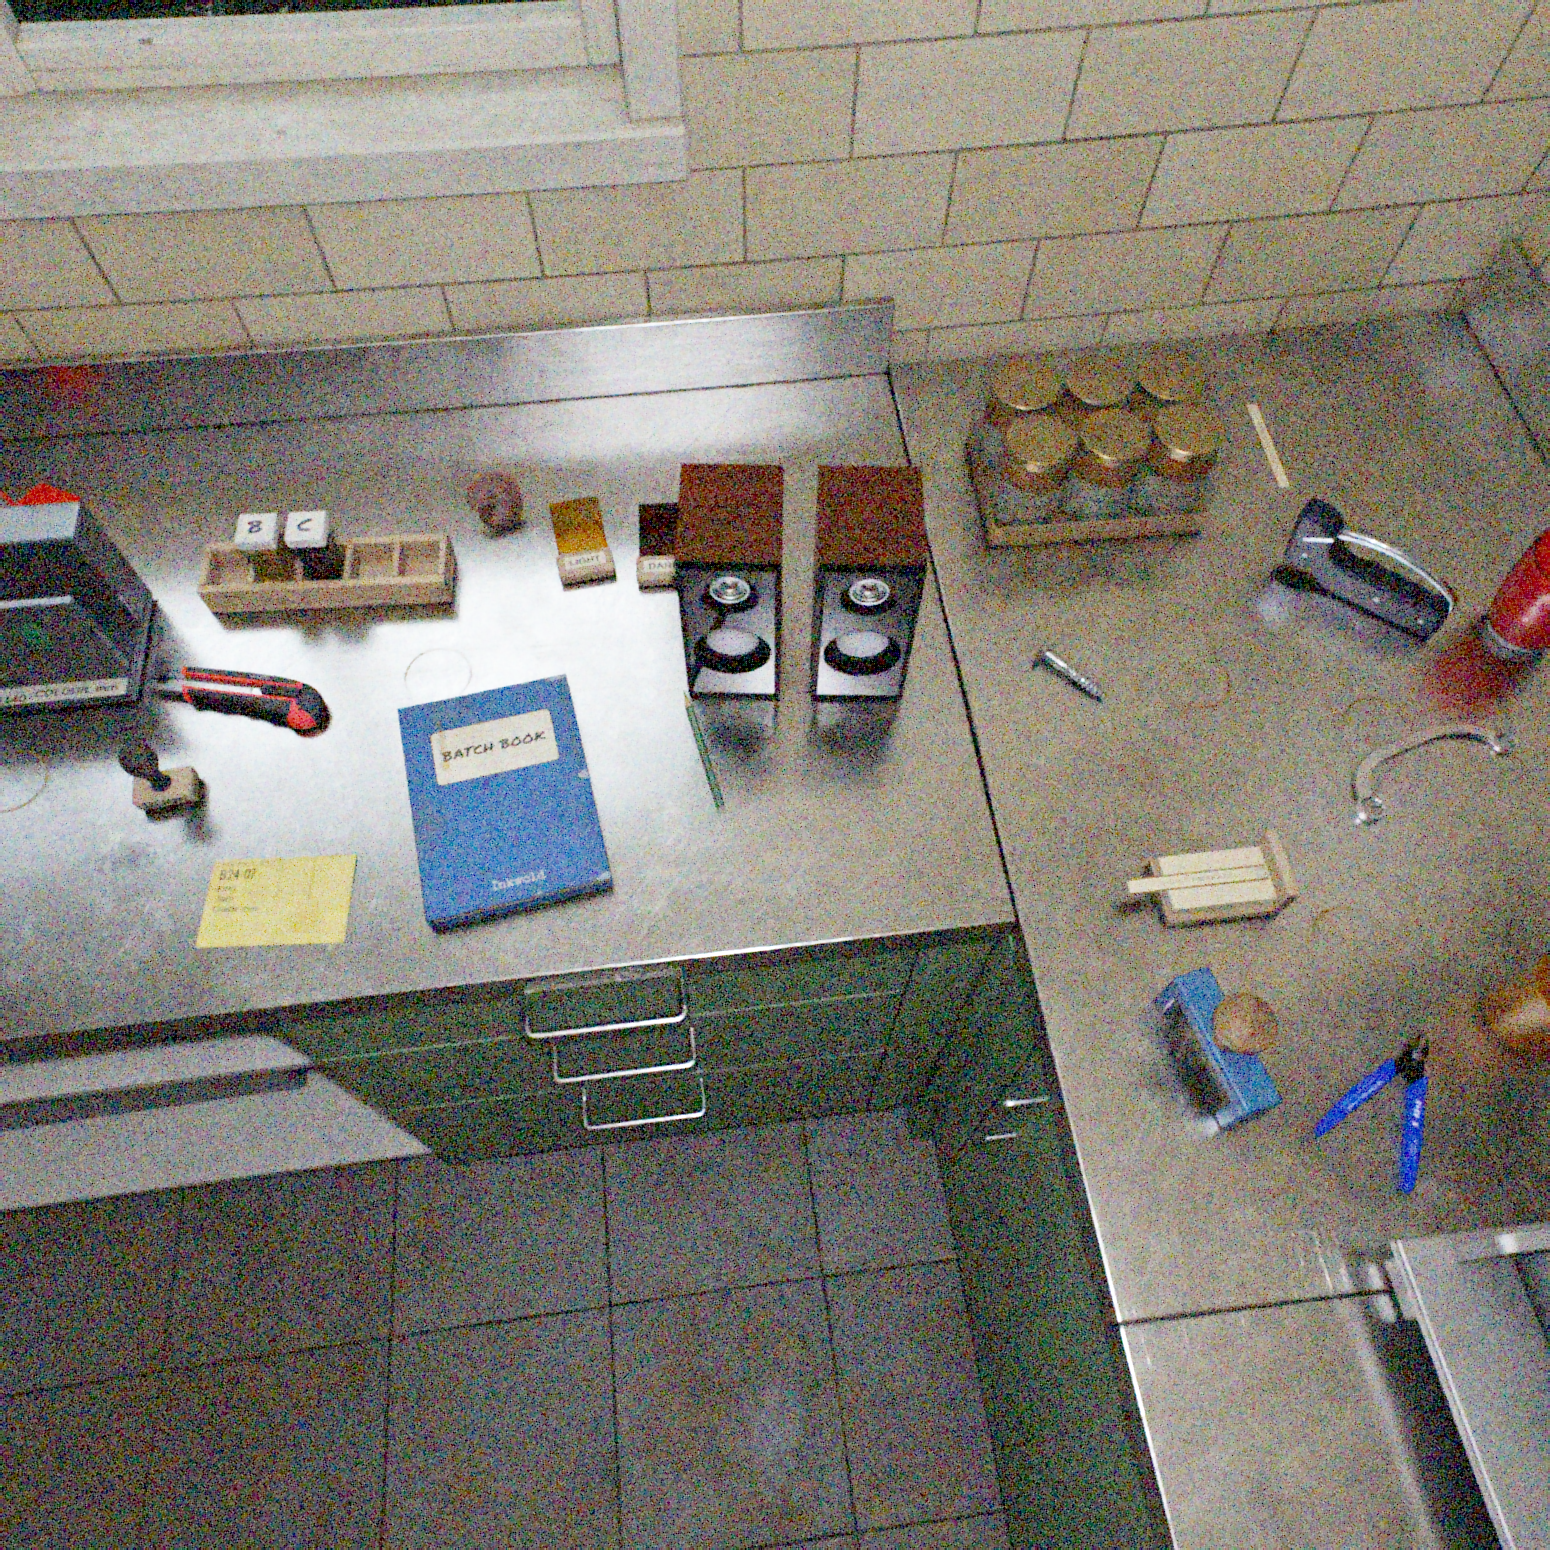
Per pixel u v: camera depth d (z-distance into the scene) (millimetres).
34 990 954
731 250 1156
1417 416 1266
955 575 1162
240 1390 1584
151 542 1174
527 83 1055
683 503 955
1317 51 1060
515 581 1155
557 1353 1605
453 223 1096
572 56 1056
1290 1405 820
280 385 1213
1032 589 1155
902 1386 1588
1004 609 1143
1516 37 1075
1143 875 1009
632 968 972
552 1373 1593
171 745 1063
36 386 1182
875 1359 1603
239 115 1027
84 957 968
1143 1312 846
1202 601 1149
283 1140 1612
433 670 1104
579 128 1025
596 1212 1690
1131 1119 910
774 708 1087
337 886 997
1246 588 1156
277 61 1032
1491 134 1157
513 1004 1059
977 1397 1583
